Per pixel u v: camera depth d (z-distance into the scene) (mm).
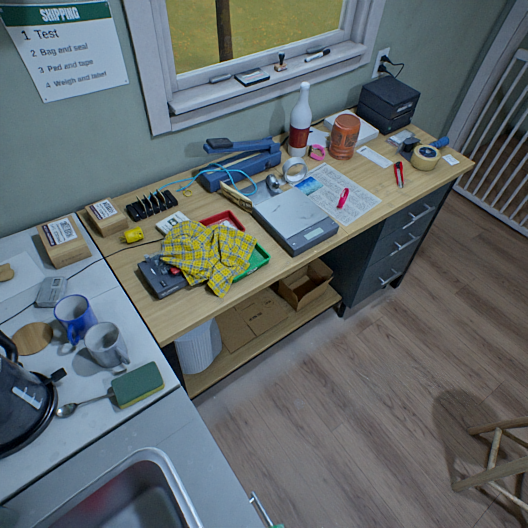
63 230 1229
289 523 1600
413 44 1908
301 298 1863
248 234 1268
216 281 1156
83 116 1183
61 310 1034
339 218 1407
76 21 1031
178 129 1387
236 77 1423
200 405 1862
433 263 2496
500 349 2142
